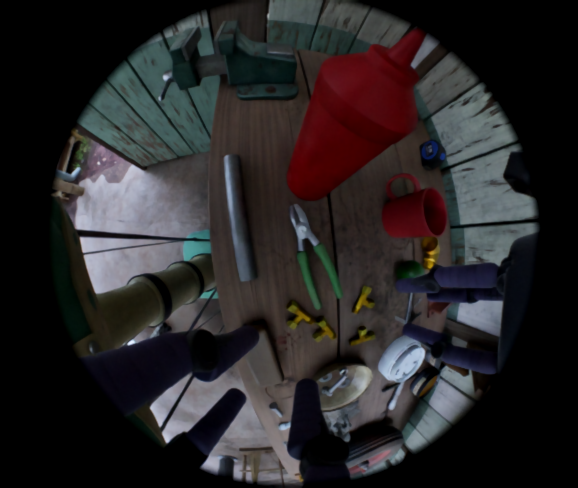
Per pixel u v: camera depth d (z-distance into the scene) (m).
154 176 0.929
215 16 0.149
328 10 0.167
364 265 0.266
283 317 0.240
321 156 0.123
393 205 0.243
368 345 0.269
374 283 0.270
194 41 0.108
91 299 0.055
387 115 0.063
